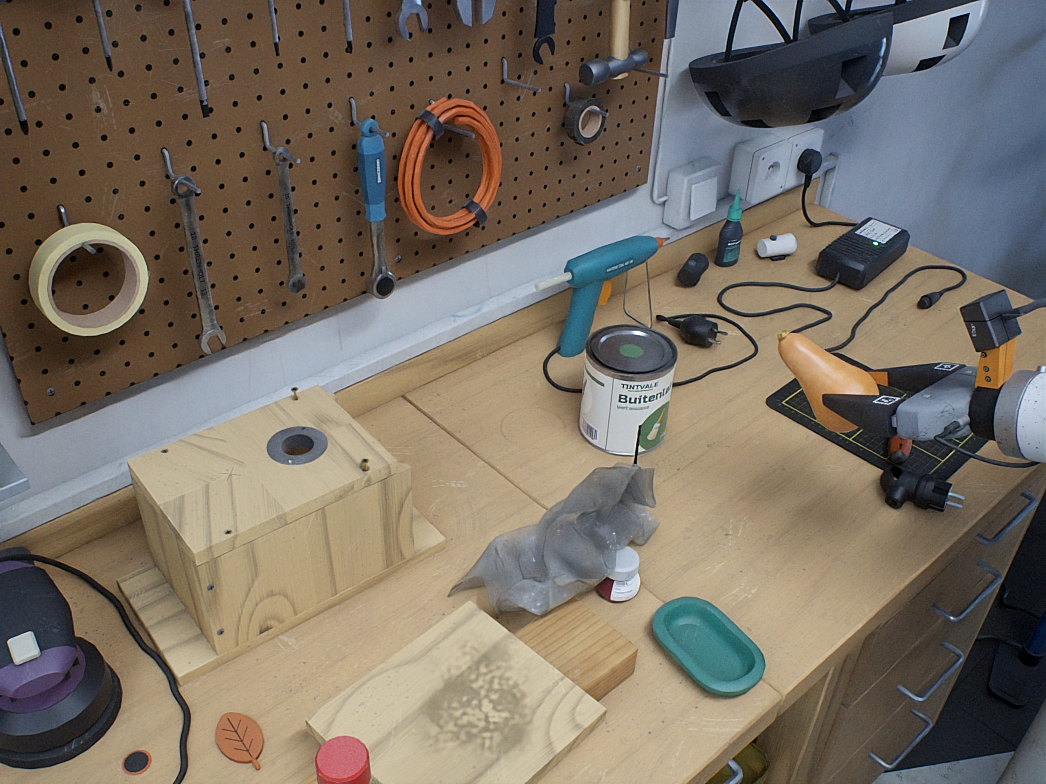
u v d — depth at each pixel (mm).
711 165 1499
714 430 1261
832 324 1466
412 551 1050
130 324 976
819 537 1116
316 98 996
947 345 1433
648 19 1264
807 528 1127
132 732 890
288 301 1094
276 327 1100
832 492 1176
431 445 1219
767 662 977
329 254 1102
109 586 1023
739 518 1136
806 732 1310
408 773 810
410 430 1240
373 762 817
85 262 914
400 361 1258
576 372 1348
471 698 869
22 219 856
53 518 1021
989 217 2460
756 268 1588
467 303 1327
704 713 928
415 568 1059
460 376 1332
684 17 1345
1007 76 2140
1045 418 823
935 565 1113
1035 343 1446
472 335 1330
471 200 1152
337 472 948
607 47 1239
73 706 857
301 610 984
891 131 1898
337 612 1008
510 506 1139
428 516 1122
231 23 899
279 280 1073
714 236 1612
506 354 1376
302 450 1068
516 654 909
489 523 1116
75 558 1052
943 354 1414
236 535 880
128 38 843
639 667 968
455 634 925
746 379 1349
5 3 766
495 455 1208
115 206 908
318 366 1202
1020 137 2353
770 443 1244
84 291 927
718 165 1503
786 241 1592
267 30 926
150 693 923
